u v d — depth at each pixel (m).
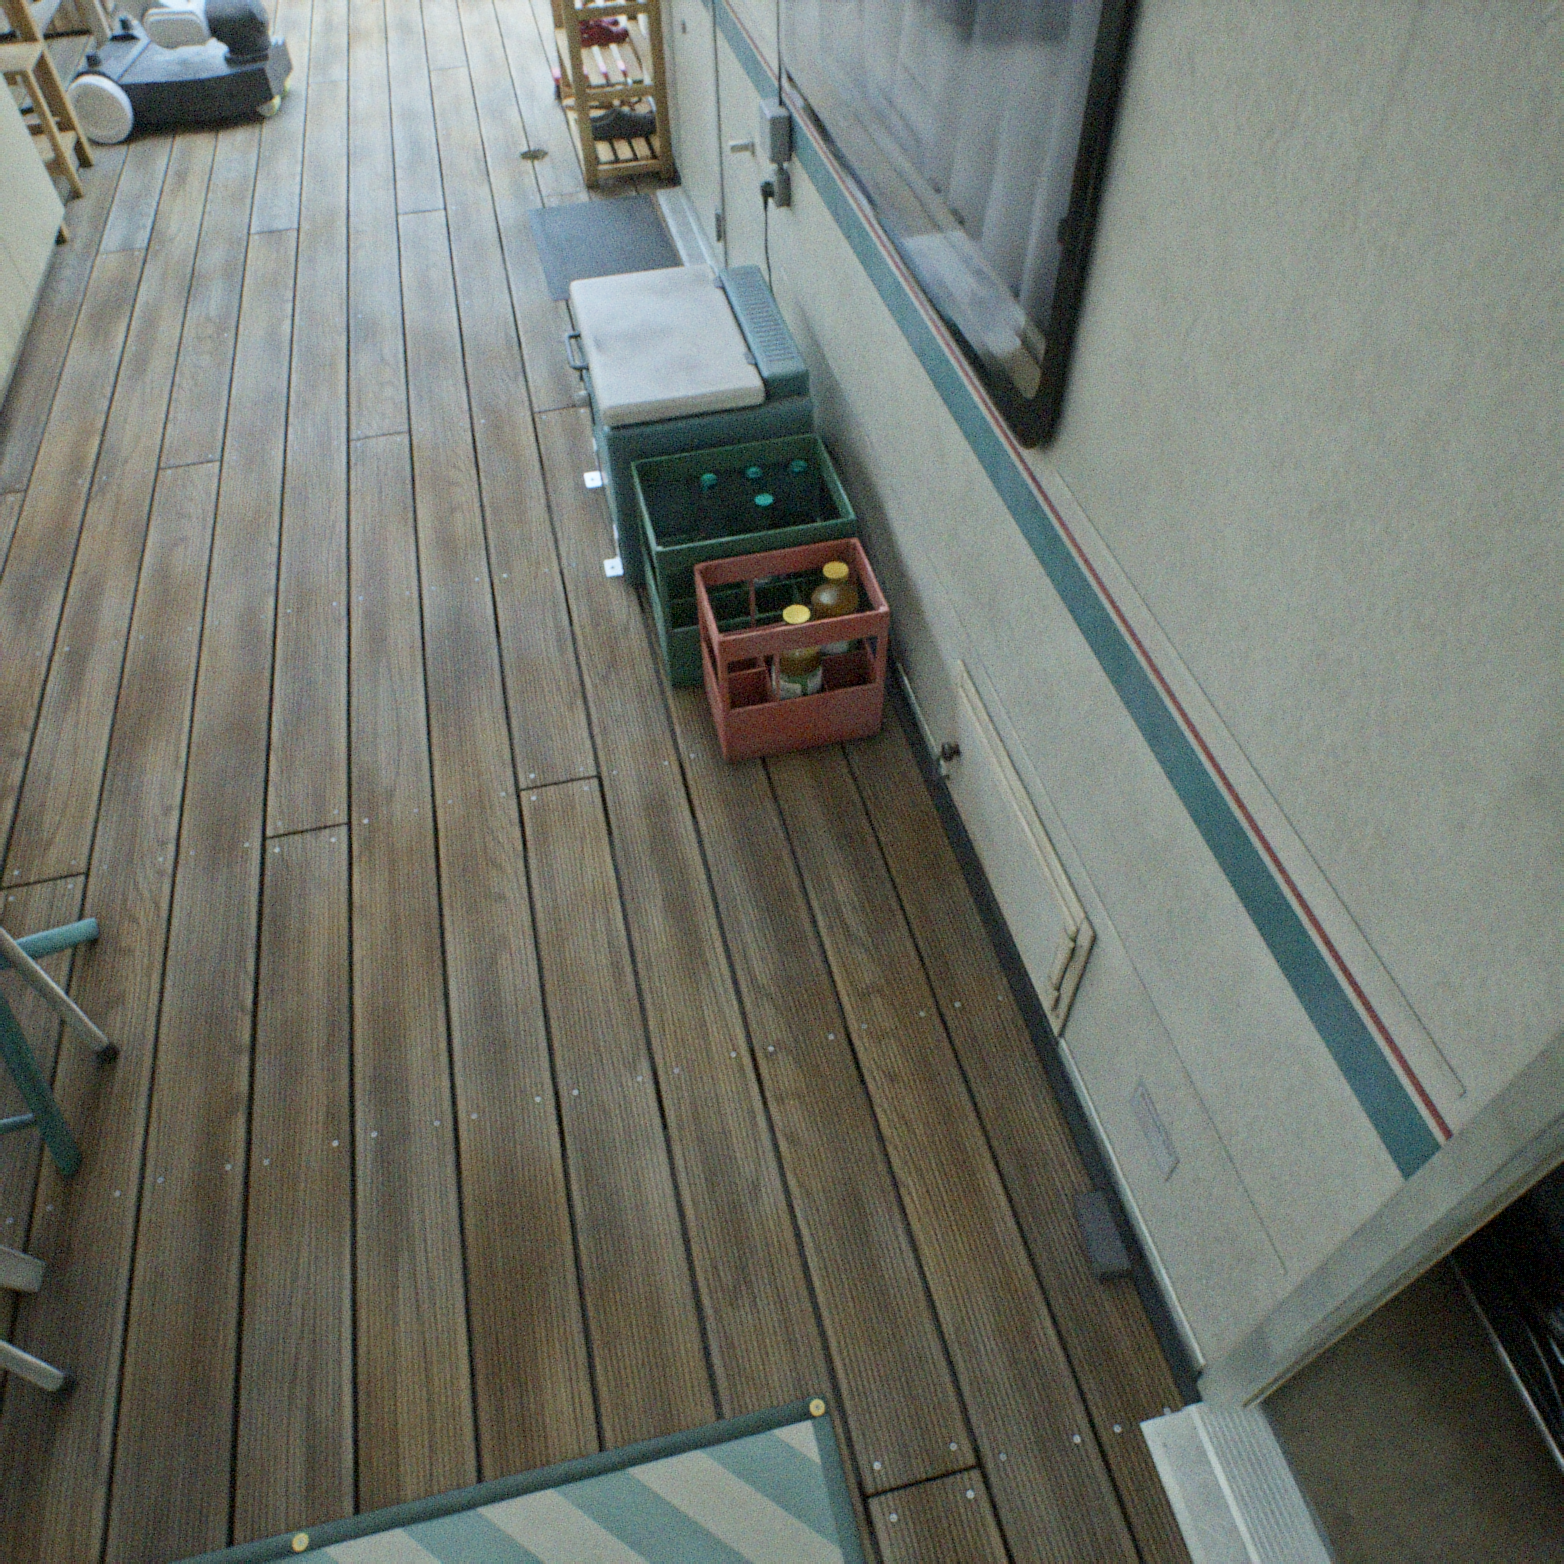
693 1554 1.357
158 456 2.805
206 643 2.375
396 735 2.200
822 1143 1.676
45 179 3.337
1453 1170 0.893
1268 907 1.096
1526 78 0.654
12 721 2.244
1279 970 1.099
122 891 1.983
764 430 2.223
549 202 3.629
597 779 2.123
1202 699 1.140
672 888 1.965
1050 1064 1.749
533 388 2.953
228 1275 1.573
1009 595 1.601
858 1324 1.519
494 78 4.305
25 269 3.085
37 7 3.988
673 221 3.522
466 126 4.026
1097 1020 1.579
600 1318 1.530
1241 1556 1.344
